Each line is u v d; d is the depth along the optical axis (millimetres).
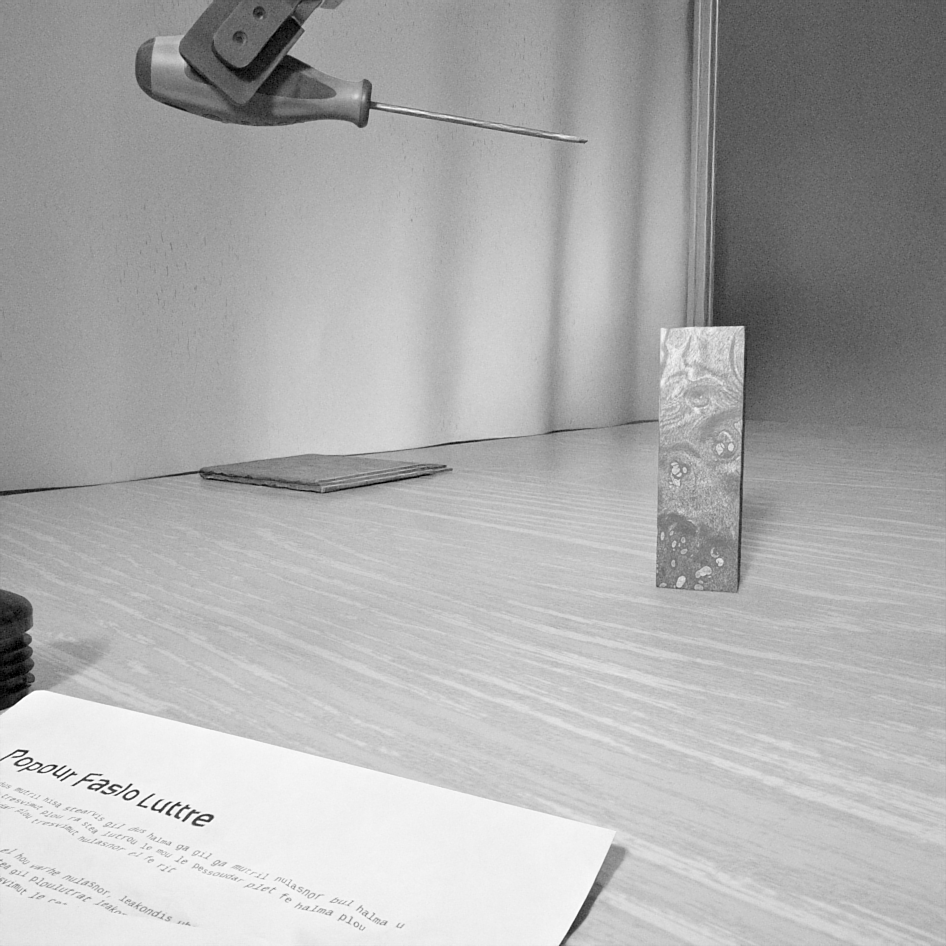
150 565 560
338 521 694
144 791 272
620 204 1423
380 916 215
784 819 260
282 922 214
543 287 1308
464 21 1178
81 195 852
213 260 971
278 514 723
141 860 240
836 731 318
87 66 846
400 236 1121
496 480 892
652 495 801
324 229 1059
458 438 1243
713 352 479
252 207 1006
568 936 209
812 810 265
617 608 465
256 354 1026
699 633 424
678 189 1544
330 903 220
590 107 1367
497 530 657
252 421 1030
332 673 376
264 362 1033
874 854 242
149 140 896
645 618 448
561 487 847
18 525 686
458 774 288
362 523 685
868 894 224
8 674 341
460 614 456
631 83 1425
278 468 909
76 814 263
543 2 1265
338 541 624
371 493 820
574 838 228
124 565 561
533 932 206
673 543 497
